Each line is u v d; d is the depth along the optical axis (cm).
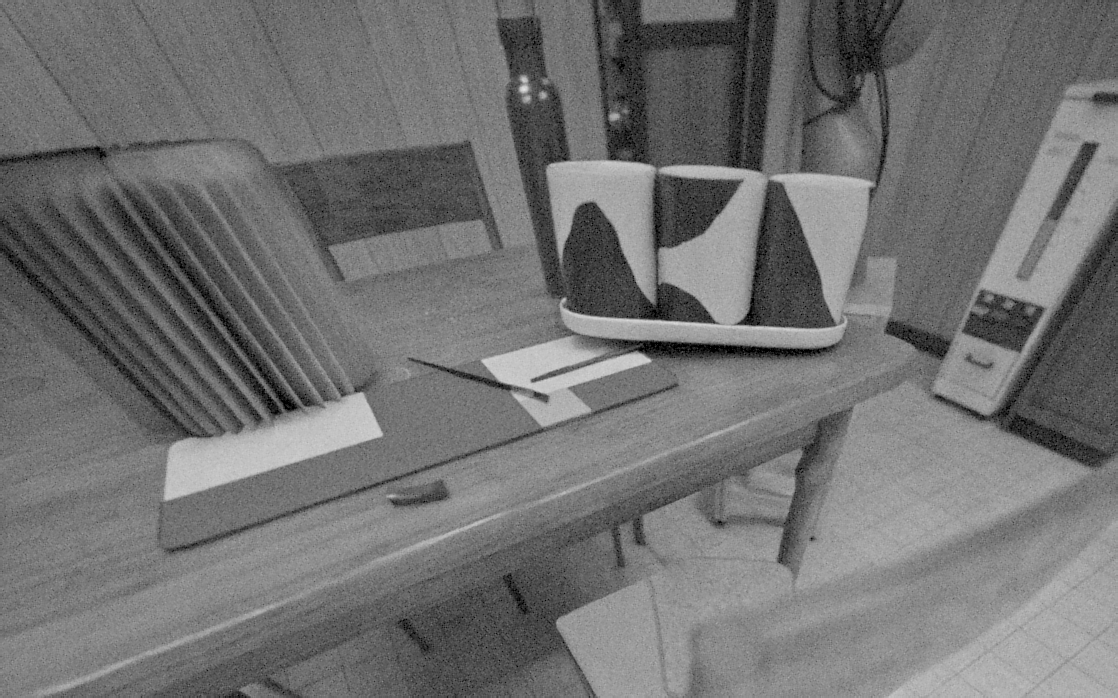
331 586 30.9
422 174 83.7
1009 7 147.4
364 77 145.0
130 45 121.4
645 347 52.0
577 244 42.9
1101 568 131.0
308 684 115.5
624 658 60.9
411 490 35.2
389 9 138.9
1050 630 118.3
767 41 194.8
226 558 32.4
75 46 117.6
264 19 129.1
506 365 49.5
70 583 31.3
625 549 142.2
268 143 143.9
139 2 118.2
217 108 134.8
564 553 142.0
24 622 29.3
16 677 26.6
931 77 171.4
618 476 37.9
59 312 35.0
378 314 61.2
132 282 32.9
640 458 38.4
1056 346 149.0
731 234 41.6
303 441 41.1
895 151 191.9
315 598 30.8
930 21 68.1
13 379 52.2
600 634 63.5
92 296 32.6
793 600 14.0
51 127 123.3
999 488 154.7
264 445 40.9
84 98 123.0
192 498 36.4
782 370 47.4
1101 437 150.6
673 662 60.0
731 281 44.7
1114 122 118.0
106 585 31.1
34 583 31.4
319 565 31.6
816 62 73.8
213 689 37.1
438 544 33.2
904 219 201.2
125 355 35.5
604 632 63.7
